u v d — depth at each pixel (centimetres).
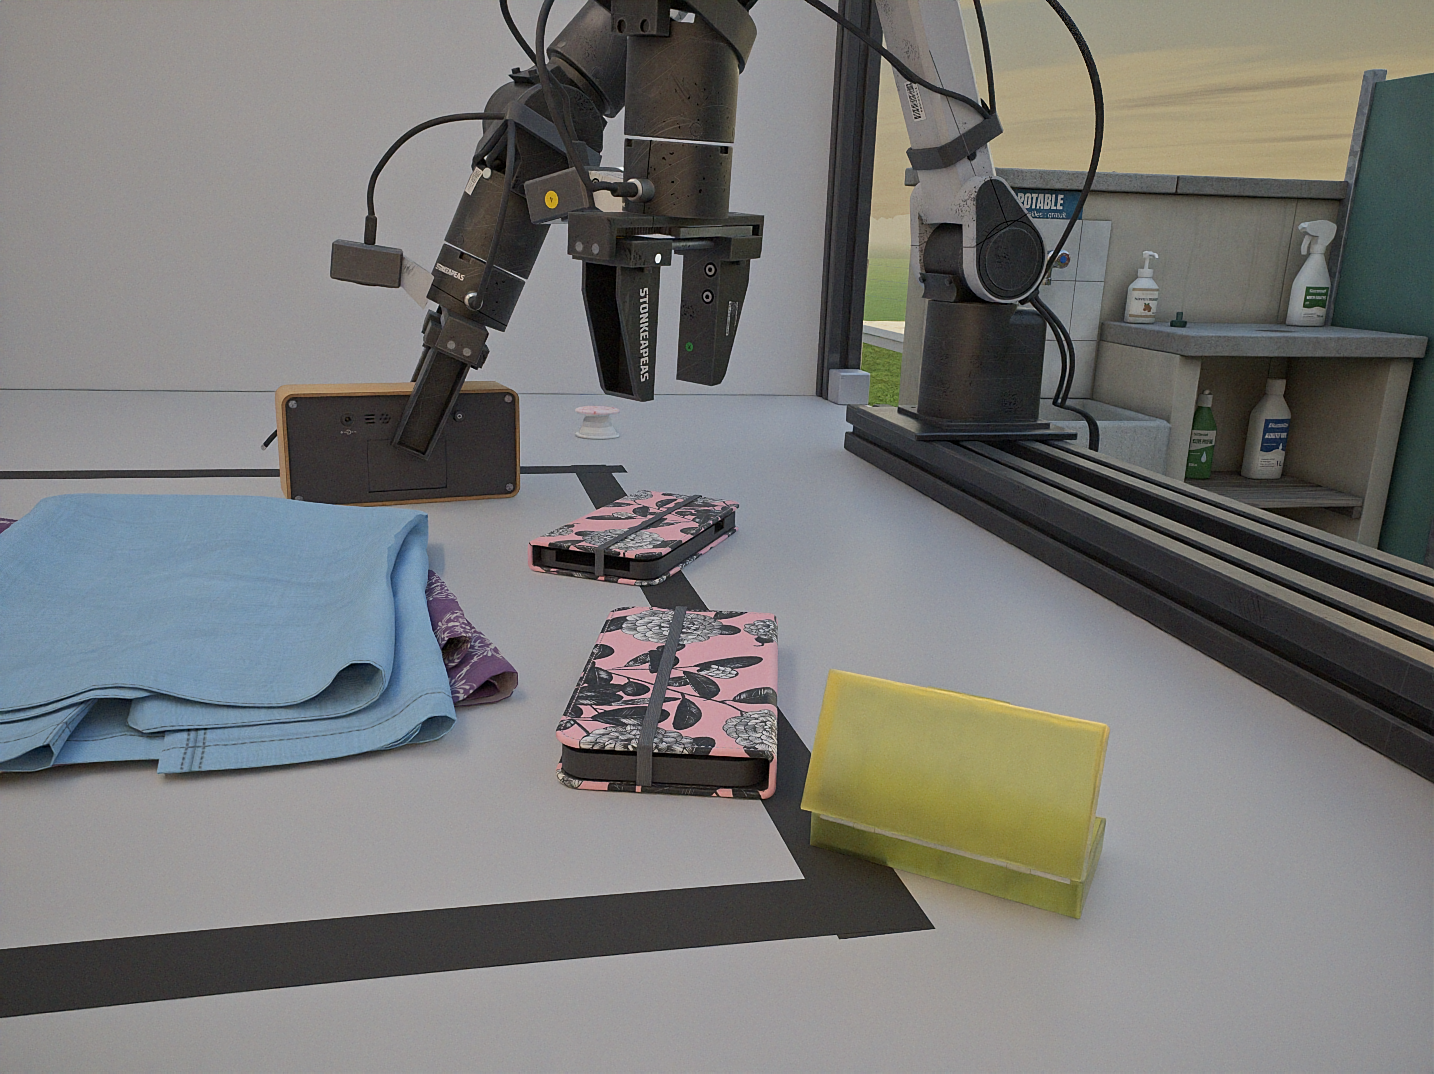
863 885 33.4
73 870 33.0
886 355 1036.7
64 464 84.6
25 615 48.2
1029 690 48.5
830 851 35.2
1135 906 33.0
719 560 66.0
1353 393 292.7
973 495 77.7
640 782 38.1
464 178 121.7
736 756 37.8
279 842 34.7
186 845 34.4
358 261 71.9
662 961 29.7
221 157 116.3
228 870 33.2
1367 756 43.5
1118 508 64.5
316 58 115.9
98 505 59.6
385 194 120.4
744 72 125.1
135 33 112.1
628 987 28.6
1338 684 46.0
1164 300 303.7
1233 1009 28.8
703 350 66.4
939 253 87.1
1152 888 34.0
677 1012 27.8
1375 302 296.0
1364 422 289.3
